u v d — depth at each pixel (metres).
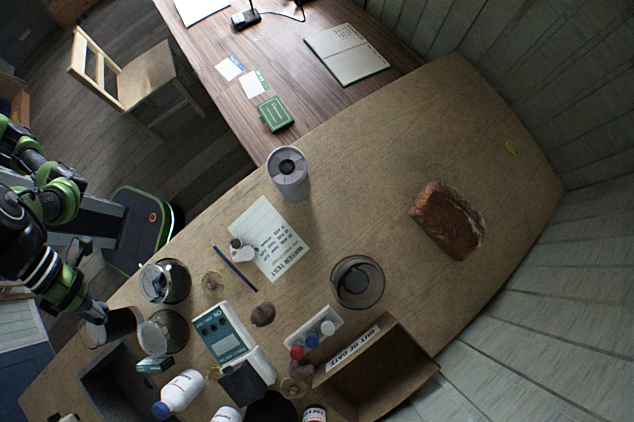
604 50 0.280
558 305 0.317
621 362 0.150
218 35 0.734
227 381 0.340
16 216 0.123
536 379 0.236
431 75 0.592
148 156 1.367
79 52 0.610
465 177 0.545
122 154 1.352
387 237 0.507
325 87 0.714
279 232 0.491
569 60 0.371
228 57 0.715
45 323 1.032
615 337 0.178
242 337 0.414
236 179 1.388
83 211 0.743
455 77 0.600
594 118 0.391
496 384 0.286
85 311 0.214
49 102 1.366
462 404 0.304
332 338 0.462
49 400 0.319
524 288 0.439
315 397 0.434
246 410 0.382
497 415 0.233
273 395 0.411
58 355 0.363
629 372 0.129
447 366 0.416
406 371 0.441
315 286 0.479
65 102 1.381
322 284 0.481
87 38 0.670
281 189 0.416
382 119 0.553
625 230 0.281
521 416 0.203
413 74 0.587
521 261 0.532
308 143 0.529
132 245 1.020
